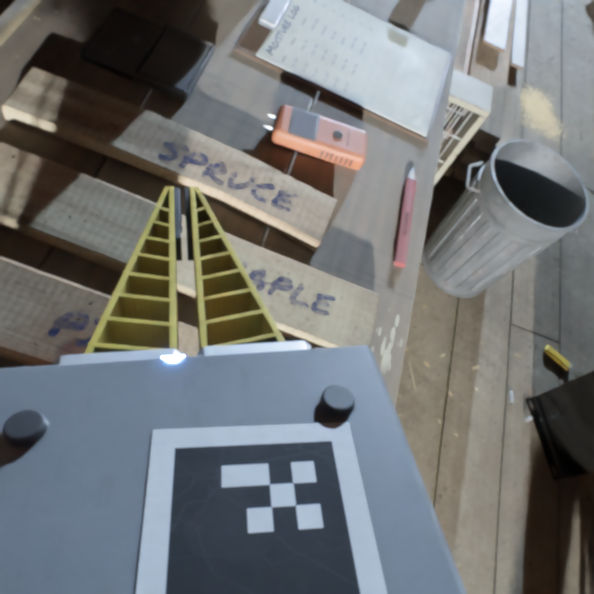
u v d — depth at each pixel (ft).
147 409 0.293
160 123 2.130
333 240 2.214
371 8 3.005
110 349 0.404
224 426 0.290
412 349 5.385
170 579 0.228
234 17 2.641
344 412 0.303
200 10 2.595
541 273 6.372
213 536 0.244
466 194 5.108
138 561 0.233
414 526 0.260
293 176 2.303
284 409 0.304
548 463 5.243
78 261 1.855
